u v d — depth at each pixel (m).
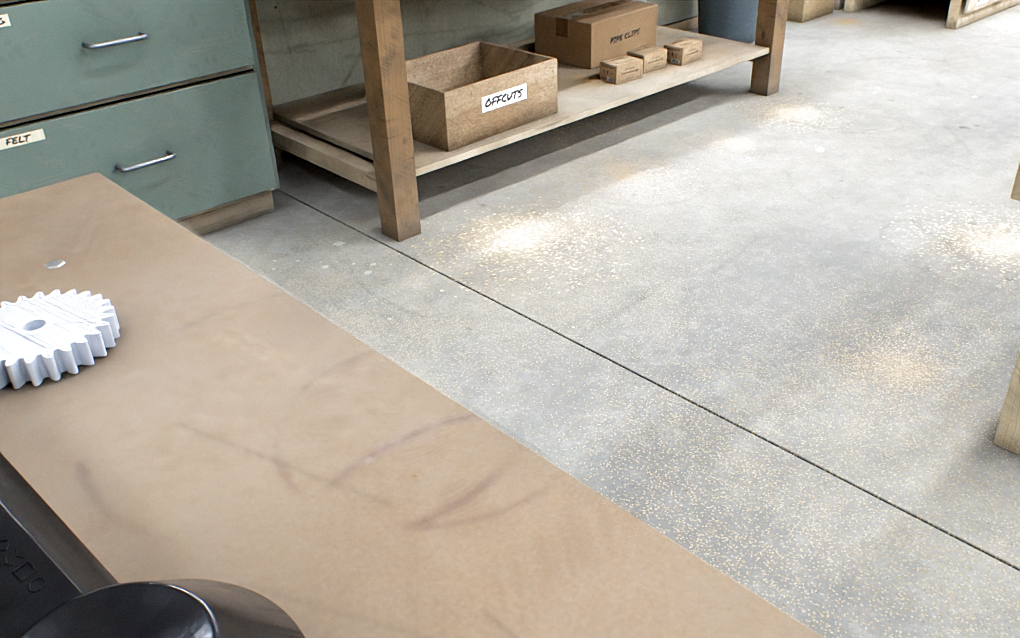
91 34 1.930
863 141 2.763
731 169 2.602
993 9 4.047
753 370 1.742
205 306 0.379
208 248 0.425
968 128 2.834
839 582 1.288
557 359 1.793
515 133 2.426
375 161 2.199
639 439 1.574
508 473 0.284
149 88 2.052
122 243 0.432
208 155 2.204
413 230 2.277
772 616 0.234
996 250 2.134
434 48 3.071
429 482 0.281
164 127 2.107
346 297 2.028
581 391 1.699
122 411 0.317
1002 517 1.389
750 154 2.697
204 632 0.185
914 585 1.280
